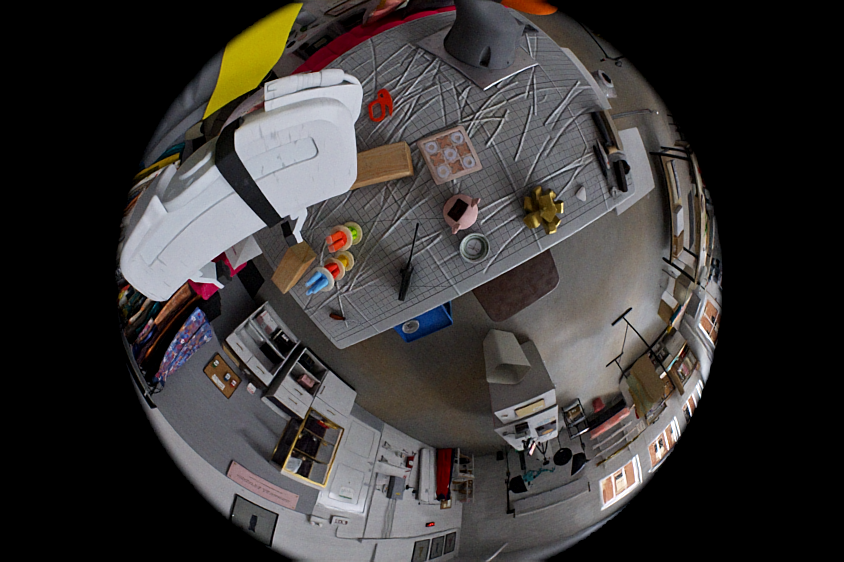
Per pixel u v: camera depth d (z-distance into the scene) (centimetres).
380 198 54.4
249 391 134.6
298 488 102.9
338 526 81.2
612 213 114.4
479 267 60.9
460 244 55.9
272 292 198.9
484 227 55.1
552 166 42.9
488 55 23.8
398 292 68.1
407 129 44.2
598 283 148.8
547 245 54.5
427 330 106.7
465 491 307.8
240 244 88.1
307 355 228.0
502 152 44.2
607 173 37.8
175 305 71.3
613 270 139.0
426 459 319.7
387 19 35.9
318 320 79.5
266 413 148.9
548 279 82.1
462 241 55.5
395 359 219.7
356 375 247.1
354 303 72.5
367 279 67.1
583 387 235.1
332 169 9.9
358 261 64.4
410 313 71.6
